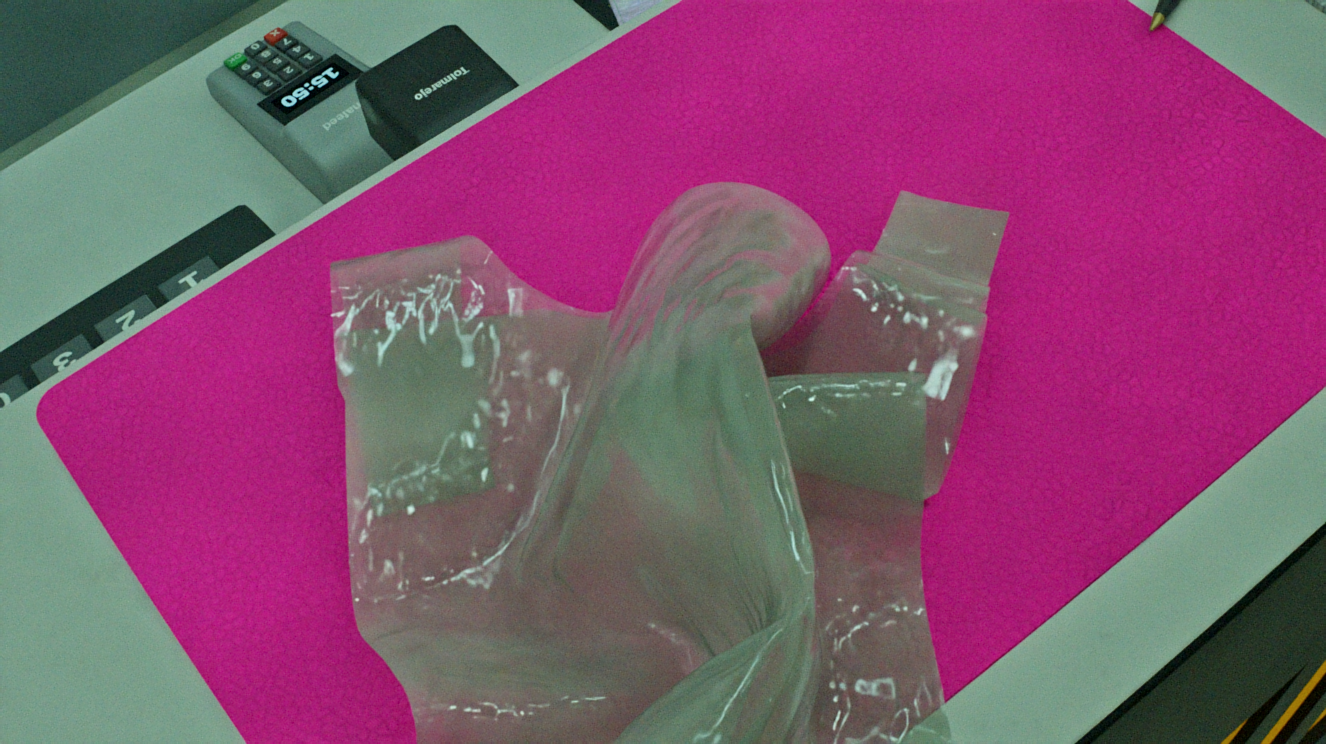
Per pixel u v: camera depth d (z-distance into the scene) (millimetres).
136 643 576
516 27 1197
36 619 586
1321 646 662
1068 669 533
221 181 1141
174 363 644
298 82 1138
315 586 579
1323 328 595
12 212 1148
